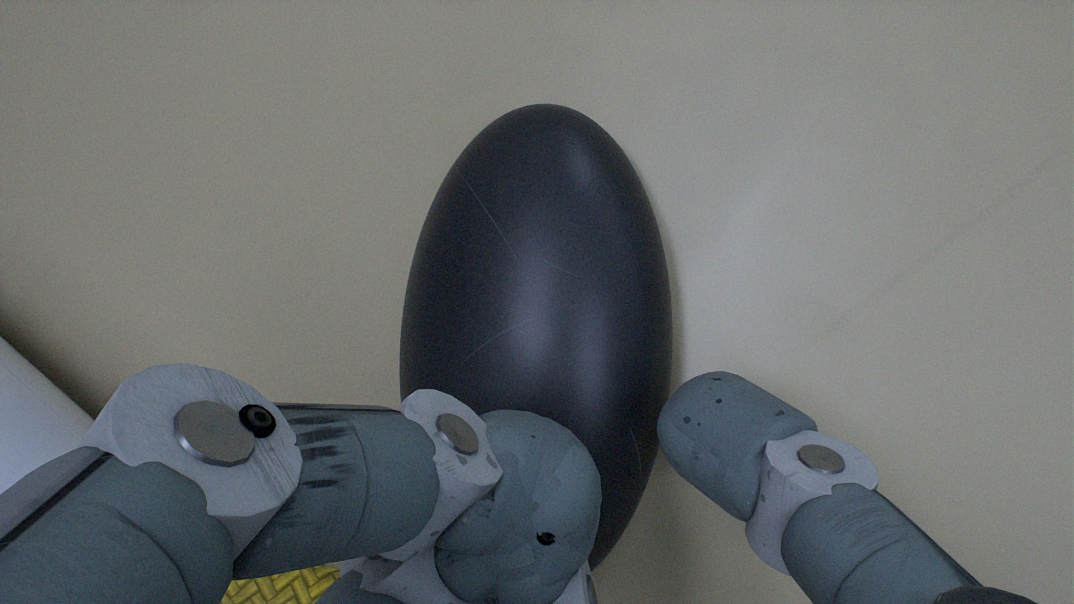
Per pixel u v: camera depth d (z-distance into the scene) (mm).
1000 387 132
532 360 135
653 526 153
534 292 136
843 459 106
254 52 203
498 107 174
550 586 97
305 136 194
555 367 134
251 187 200
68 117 229
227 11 208
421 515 83
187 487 57
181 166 210
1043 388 130
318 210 191
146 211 214
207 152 207
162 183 212
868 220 142
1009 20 136
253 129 201
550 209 139
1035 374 130
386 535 80
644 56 161
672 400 123
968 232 136
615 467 136
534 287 136
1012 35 136
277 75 199
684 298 154
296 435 71
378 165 185
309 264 191
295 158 195
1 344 206
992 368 133
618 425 135
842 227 144
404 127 183
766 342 147
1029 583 128
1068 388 128
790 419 111
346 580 95
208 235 204
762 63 152
